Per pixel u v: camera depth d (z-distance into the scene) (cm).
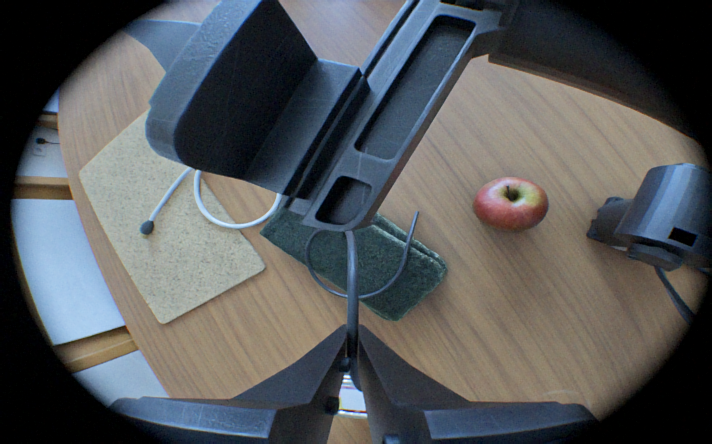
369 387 8.2
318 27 34.2
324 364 7.7
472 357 29.0
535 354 27.6
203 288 36.3
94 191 42.0
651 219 15.6
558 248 27.5
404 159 5.7
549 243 27.7
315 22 34.3
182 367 37.6
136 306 39.7
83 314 41.5
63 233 46.2
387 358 8.2
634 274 25.7
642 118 25.7
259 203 35.2
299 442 5.1
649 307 25.1
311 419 5.9
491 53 5.8
